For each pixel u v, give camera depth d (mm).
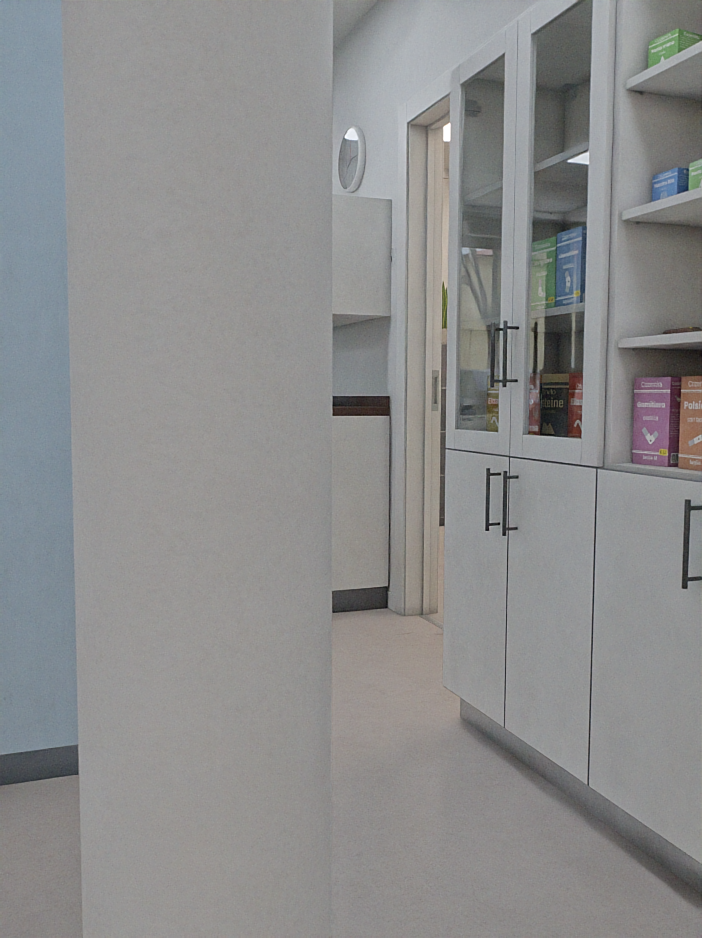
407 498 3685
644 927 1546
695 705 1570
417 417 3671
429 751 2309
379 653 3186
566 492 1927
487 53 2198
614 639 1782
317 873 1124
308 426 1057
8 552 2071
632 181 1776
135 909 1040
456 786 2102
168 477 985
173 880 1025
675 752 1622
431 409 3691
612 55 1758
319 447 1082
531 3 2701
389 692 2767
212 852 1025
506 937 1516
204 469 986
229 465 992
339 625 3572
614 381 1799
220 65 953
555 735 1992
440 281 3659
